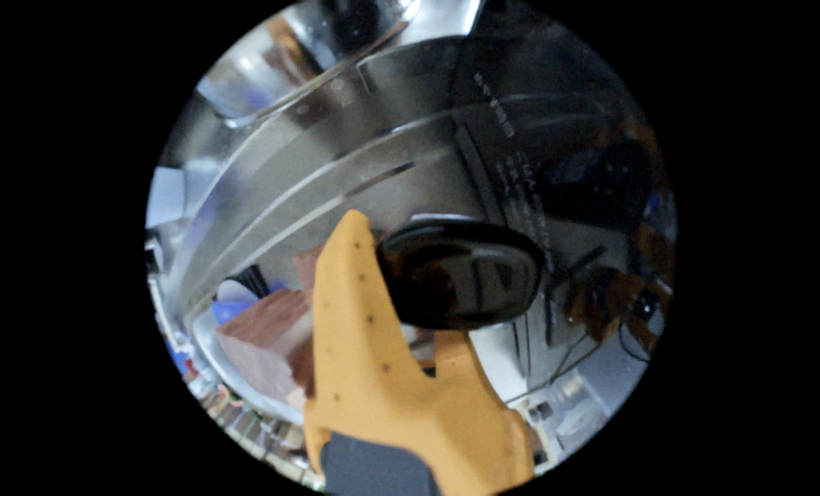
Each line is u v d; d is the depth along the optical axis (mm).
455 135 155
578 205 54
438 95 120
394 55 59
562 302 85
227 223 137
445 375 61
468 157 154
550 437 108
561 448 68
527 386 228
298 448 1510
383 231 183
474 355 64
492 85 65
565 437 67
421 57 65
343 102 84
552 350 107
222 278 211
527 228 106
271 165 108
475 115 99
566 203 61
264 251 200
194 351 306
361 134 143
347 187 177
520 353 213
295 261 105
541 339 128
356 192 182
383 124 141
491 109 79
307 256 112
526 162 77
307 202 181
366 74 67
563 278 80
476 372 54
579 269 64
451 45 58
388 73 73
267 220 186
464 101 101
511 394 261
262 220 187
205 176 67
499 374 242
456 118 145
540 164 67
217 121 58
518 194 100
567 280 76
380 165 172
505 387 253
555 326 99
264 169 107
